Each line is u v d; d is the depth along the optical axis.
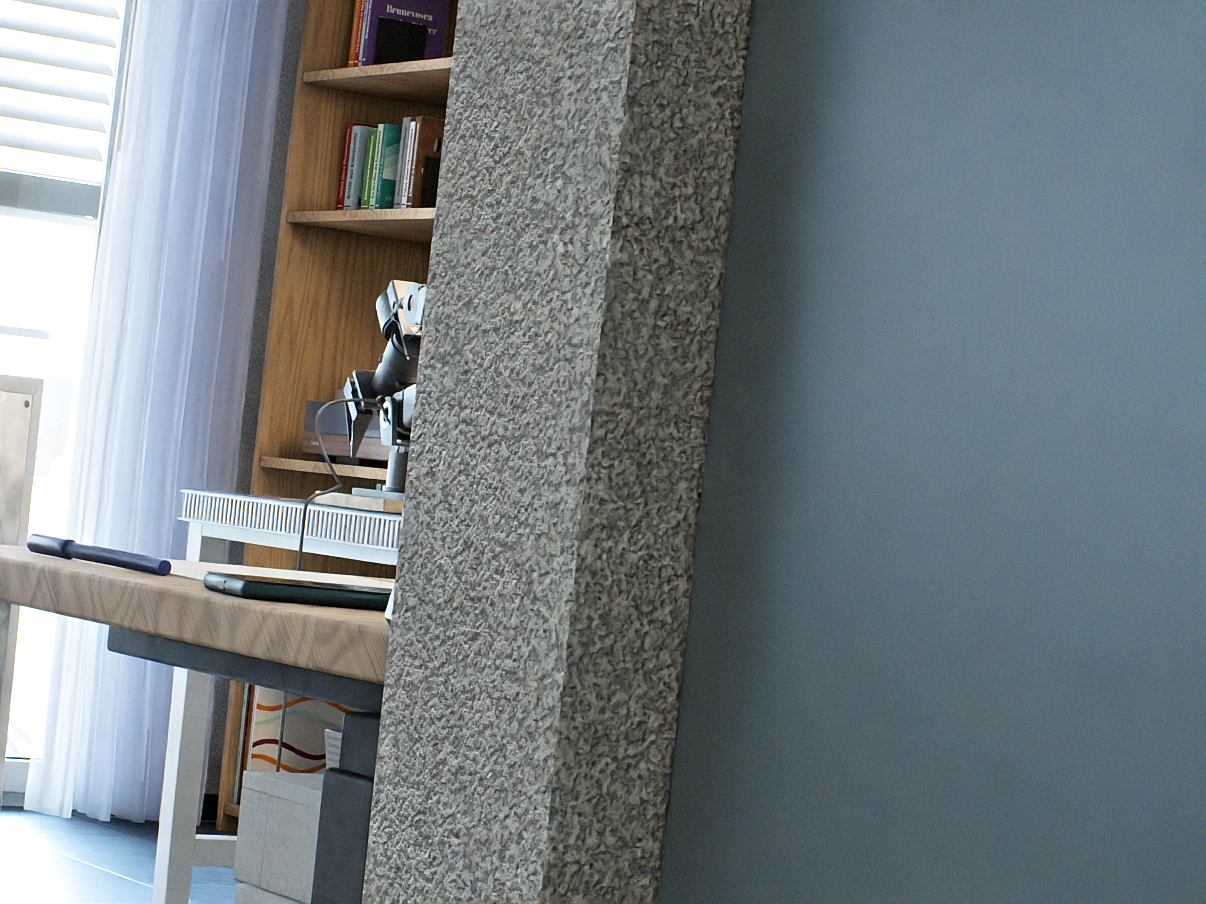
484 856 1.160
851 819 1.072
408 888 1.200
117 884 5.675
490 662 1.169
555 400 1.151
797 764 1.098
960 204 1.057
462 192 1.215
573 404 1.141
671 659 1.157
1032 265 1.025
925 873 1.039
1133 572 0.975
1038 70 1.031
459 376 1.204
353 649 1.421
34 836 6.220
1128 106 0.996
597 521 1.135
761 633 1.121
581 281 1.144
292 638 1.466
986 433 1.036
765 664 1.118
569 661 1.131
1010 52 1.043
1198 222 0.966
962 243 1.054
